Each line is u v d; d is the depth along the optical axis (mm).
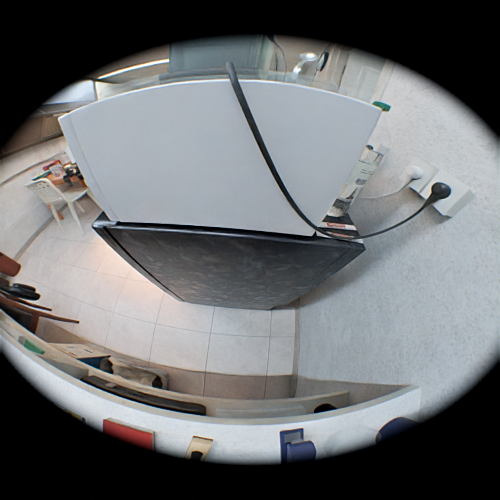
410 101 145
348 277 551
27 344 169
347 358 379
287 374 683
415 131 194
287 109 95
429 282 225
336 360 425
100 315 769
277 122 111
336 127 106
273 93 79
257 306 835
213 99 85
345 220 346
